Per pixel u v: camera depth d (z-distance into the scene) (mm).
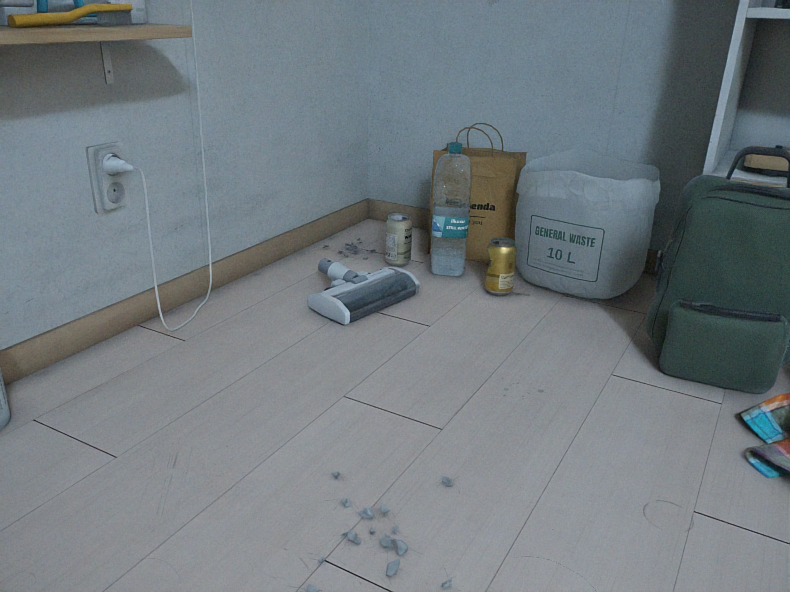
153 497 927
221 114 1483
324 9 1710
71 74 1164
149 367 1242
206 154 1470
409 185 2001
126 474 969
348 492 946
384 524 891
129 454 1010
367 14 1876
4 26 975
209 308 1477
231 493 938
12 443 1028
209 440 1046
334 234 1952
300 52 1666
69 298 1255
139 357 1274
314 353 1306
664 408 1164
